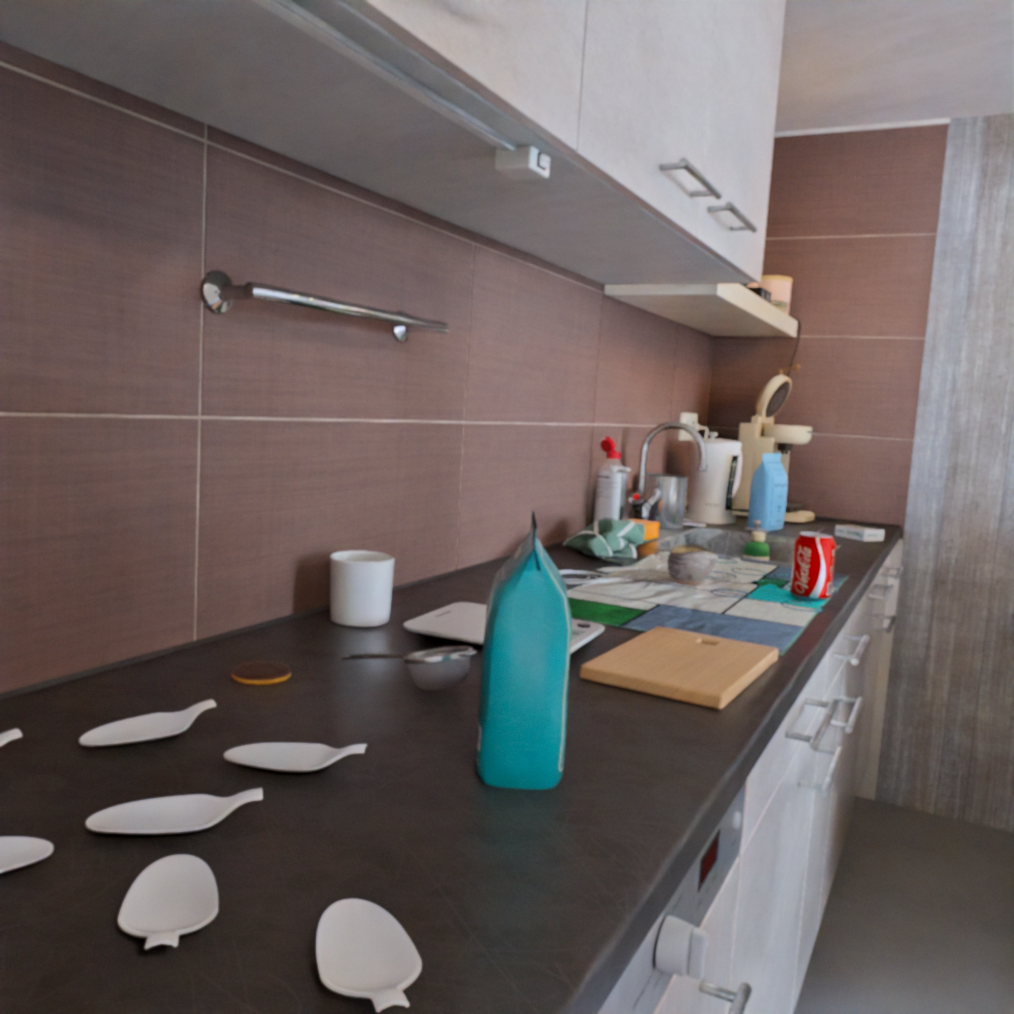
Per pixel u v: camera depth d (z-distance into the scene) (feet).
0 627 2.706
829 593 4.906
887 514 8.958
